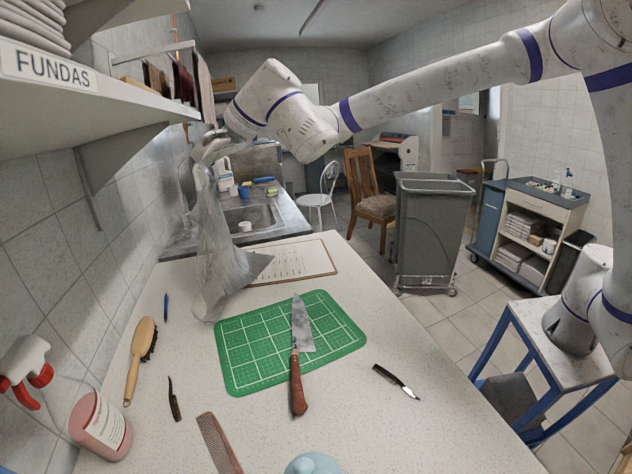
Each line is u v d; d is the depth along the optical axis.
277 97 0.426
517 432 0.461
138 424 0.282
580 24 0.150
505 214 1.637
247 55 3.274
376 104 0.464
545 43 0.243
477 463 0.206
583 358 0.387
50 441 0.179
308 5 1.996
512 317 0.623
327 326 0.507
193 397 0.348
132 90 0.197
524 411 0.587
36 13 0.083
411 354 0.413
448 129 3.031
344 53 3.658
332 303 0.574
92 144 0.422
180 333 0.495
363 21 2.453
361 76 3.911
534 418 0.415
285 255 0.797
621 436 0.435
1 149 0.152
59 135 0.222
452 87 0.380
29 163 0.271
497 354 1.142
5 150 0.164
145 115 0.308
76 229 0.405
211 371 0.404
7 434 0.122
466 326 1.405
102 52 0.489
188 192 1.559
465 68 0.347
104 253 0.508
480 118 3.139
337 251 0.804
